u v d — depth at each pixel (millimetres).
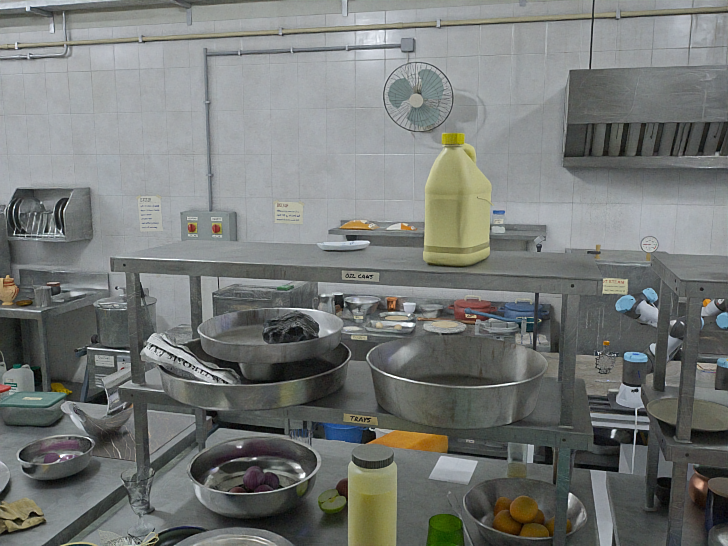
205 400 1669
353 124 4459
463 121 4270
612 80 3275
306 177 4603
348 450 2344
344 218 4579
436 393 1531
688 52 3877
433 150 4349
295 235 4692
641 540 1786
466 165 1591
